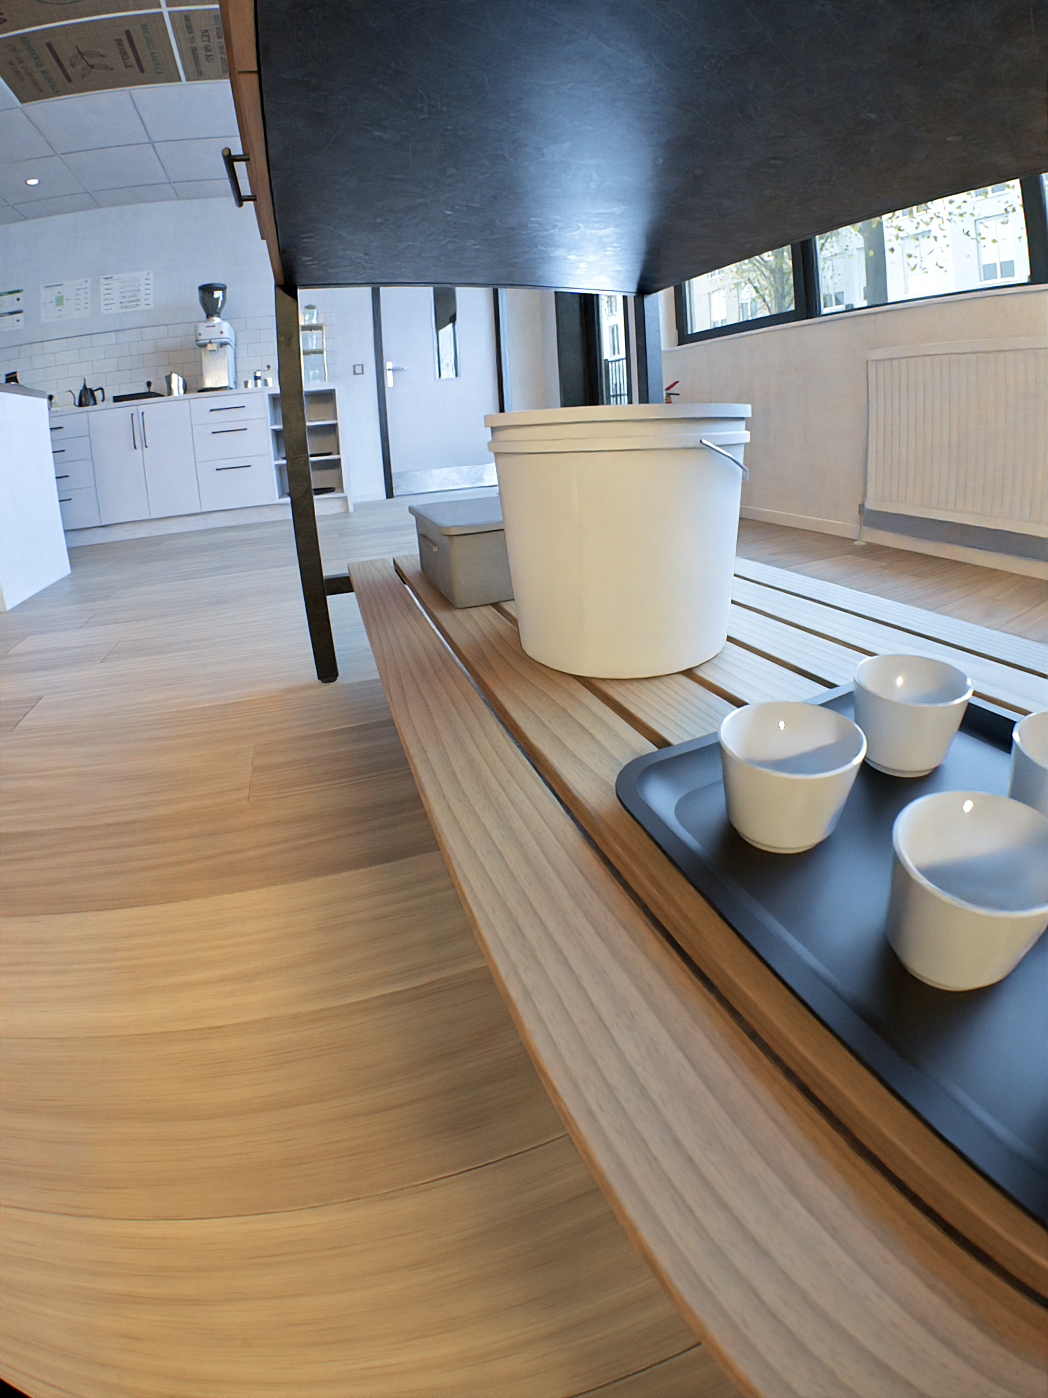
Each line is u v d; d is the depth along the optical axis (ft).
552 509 1.682
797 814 0.873
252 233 12.096
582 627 1.744
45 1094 0.768
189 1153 0.763
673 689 1.671
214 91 7.327
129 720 2.990
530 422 1.622
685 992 0.676
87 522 9.976
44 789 2.180
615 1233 0.683
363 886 1.826
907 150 1.568
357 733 2.955
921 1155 0.355
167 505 10.662
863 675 1.237
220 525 11.337
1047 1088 0.362
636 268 3.362
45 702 3.131
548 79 1.304
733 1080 0.524
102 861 1.774
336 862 1.947
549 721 1.528
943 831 0.733
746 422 8.705
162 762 2.565
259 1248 0.568
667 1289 0.280
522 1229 0.701
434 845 2.065
